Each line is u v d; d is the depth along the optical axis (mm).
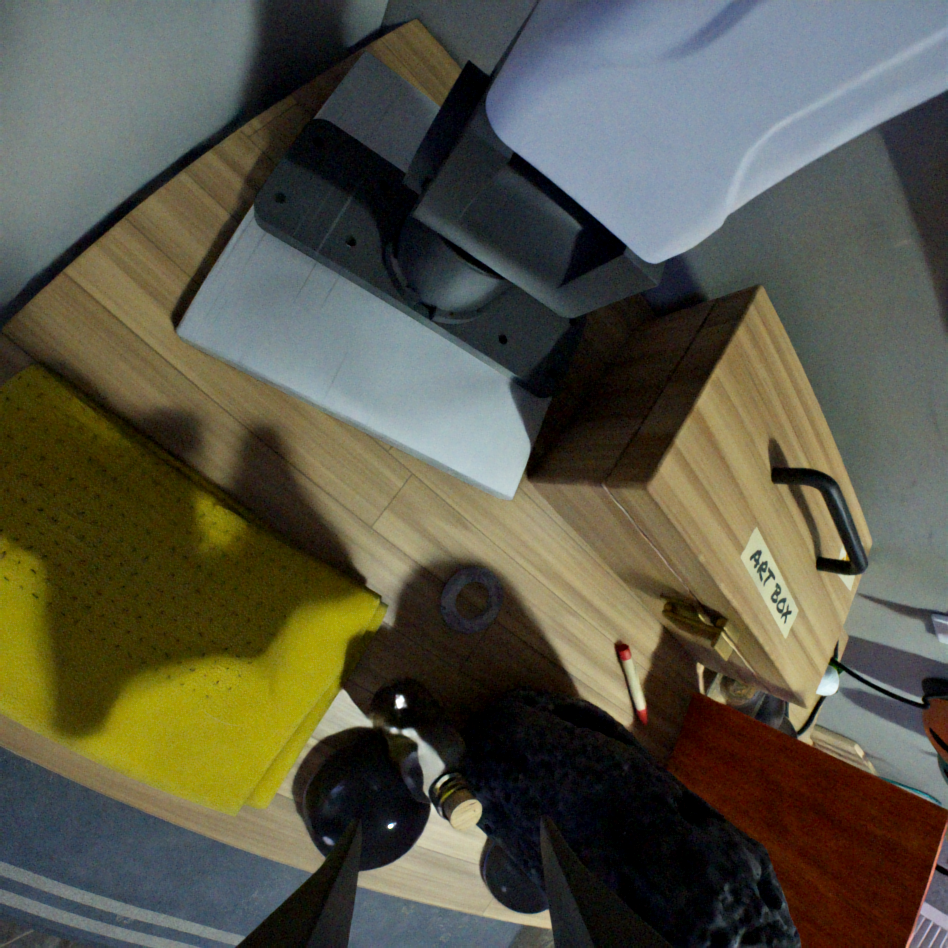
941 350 223
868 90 54
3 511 146
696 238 99
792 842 269
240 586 195
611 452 239
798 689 285
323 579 218
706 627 260
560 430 305
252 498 216
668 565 253
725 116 67
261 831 216
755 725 329
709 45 57
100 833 756
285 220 194
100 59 132
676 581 264
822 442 286
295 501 226
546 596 303
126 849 778
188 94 183
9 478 145
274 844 220
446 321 230
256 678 197
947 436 260
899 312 224
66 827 726
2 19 96
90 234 200
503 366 251
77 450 161
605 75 69
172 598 180
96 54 130
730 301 256
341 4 215
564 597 310
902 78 51
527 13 214
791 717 495
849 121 60
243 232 194
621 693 342
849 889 230
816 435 281
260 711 198
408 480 255
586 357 315
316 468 231
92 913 738
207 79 185
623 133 79
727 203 85
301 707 207
